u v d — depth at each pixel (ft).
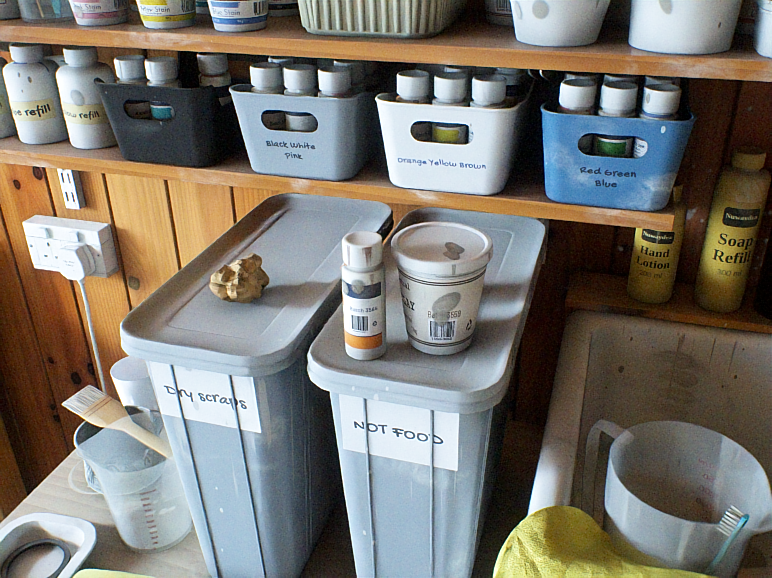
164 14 2.669
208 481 2.610
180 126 2.760
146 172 2.926
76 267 4.009
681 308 3.018
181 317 2.444
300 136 2.639
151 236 4.032
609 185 2.414
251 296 2.455
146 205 3.945
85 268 4.036
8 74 3.012
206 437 2.493
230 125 2.916
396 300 2.529
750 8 2.440
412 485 2.328
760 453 3.110
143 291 4.231
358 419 2.249
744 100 2.892
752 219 2.789
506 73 2.857
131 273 4.194
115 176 3.916
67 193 3.992
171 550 3.074
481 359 2.205
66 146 3.111
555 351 3.647
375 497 2.405
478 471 2.371
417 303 2.147
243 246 2.906
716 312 2.987
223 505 2.655
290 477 2.605
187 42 2.621
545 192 2.599
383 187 2.665
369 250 2.042
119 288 4.273
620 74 2.498
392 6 2.425
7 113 3.195
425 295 2.114
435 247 2.138
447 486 2.289
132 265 4.165
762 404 3.008
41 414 4.998
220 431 2.458
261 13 2.635
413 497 2.355
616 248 3.316
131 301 4.292
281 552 2.738
